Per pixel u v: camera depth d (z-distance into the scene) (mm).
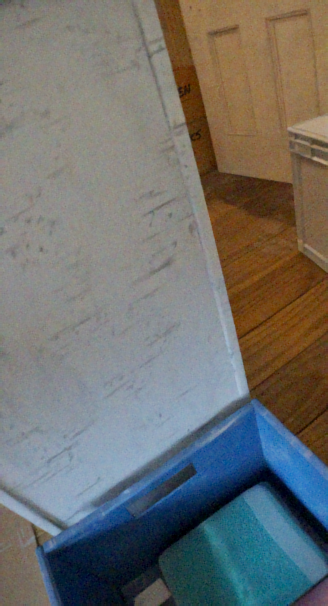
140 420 472
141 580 587
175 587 477
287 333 946
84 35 245
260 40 1277
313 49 1147
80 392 398
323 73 1172
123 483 520
